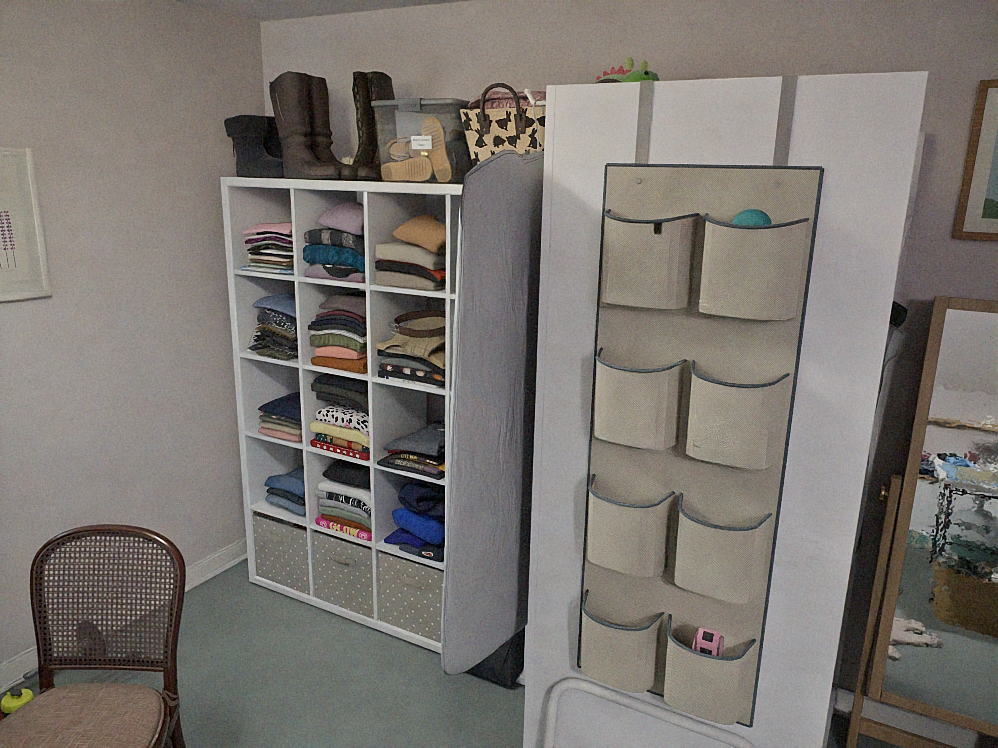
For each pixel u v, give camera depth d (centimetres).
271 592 335.7
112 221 281.8
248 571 352.8
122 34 274.9
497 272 131.5
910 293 230.0
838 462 118.3
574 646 150.5
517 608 163.0
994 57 207.7
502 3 273.4
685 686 132.8
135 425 302.9
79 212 270.2
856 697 238.5
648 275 120.0
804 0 226.9
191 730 252.2
